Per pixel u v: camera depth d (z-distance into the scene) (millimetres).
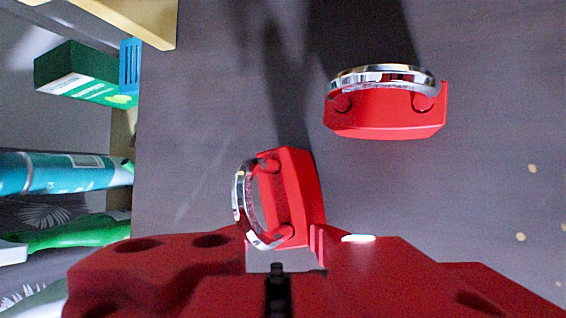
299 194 110
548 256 106
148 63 194
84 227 424
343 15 140
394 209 128
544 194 107
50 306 381
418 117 94
